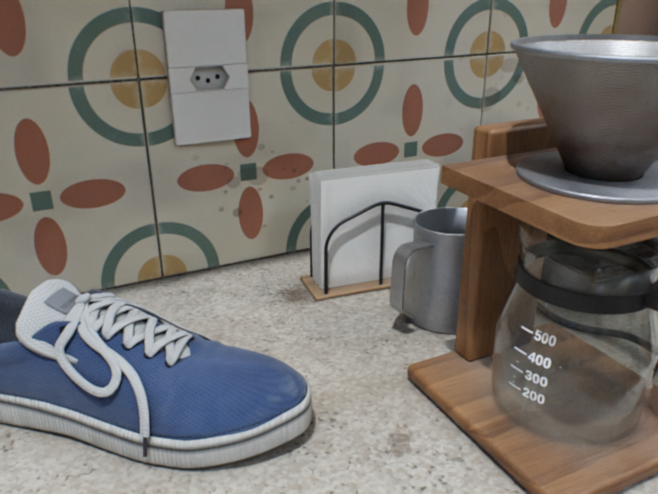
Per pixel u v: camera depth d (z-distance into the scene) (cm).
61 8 52.9
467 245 46.2
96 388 40.0
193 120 60.2
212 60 59.0
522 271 40.1
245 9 59.5
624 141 33.8
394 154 72.8
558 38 40.2
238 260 68.8
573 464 38.8
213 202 65.1
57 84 55.1
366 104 68.8
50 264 60.0
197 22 57.1
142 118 59.3
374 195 60.5
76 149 57.4
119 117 58.0
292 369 43.2
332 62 65.3
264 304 60.8
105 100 56.9
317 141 67.8
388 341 54.6
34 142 55.6
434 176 61.8
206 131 61.1
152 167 61.0
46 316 41.7
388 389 48.3
